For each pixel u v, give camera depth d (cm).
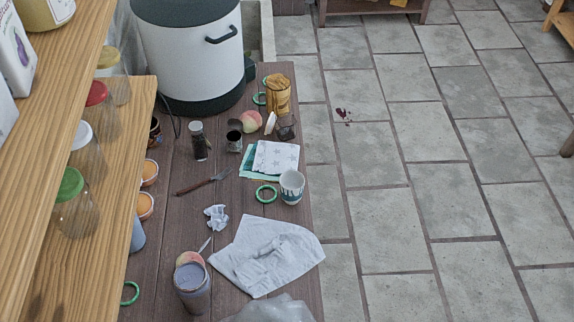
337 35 362.2
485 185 267.8
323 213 255.1
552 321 216.7
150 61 166.3
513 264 235.9
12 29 65.9
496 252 239.9
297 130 175.7
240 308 130.8
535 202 260.3
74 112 67.2
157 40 154.9
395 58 343.8
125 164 102.0
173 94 171.3
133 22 183.3
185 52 156.0
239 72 176.6
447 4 391.2
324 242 243.8
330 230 248.1
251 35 260.5
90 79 74.1
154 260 140.4
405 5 365.7
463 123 300.2
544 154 283.2
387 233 246.9
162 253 141.9
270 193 156.7
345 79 328.1
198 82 165.9
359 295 224.6
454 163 279.0
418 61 341.6
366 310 220.2
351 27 369.8
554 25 371.5
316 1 385.6
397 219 252.5
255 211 152.0
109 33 152.8
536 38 360.3
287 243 143.7
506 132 295.2
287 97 174.1
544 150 285.1
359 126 298.3
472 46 354.1
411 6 364.8
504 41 357.8
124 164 102.0
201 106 174.1
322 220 252.1
